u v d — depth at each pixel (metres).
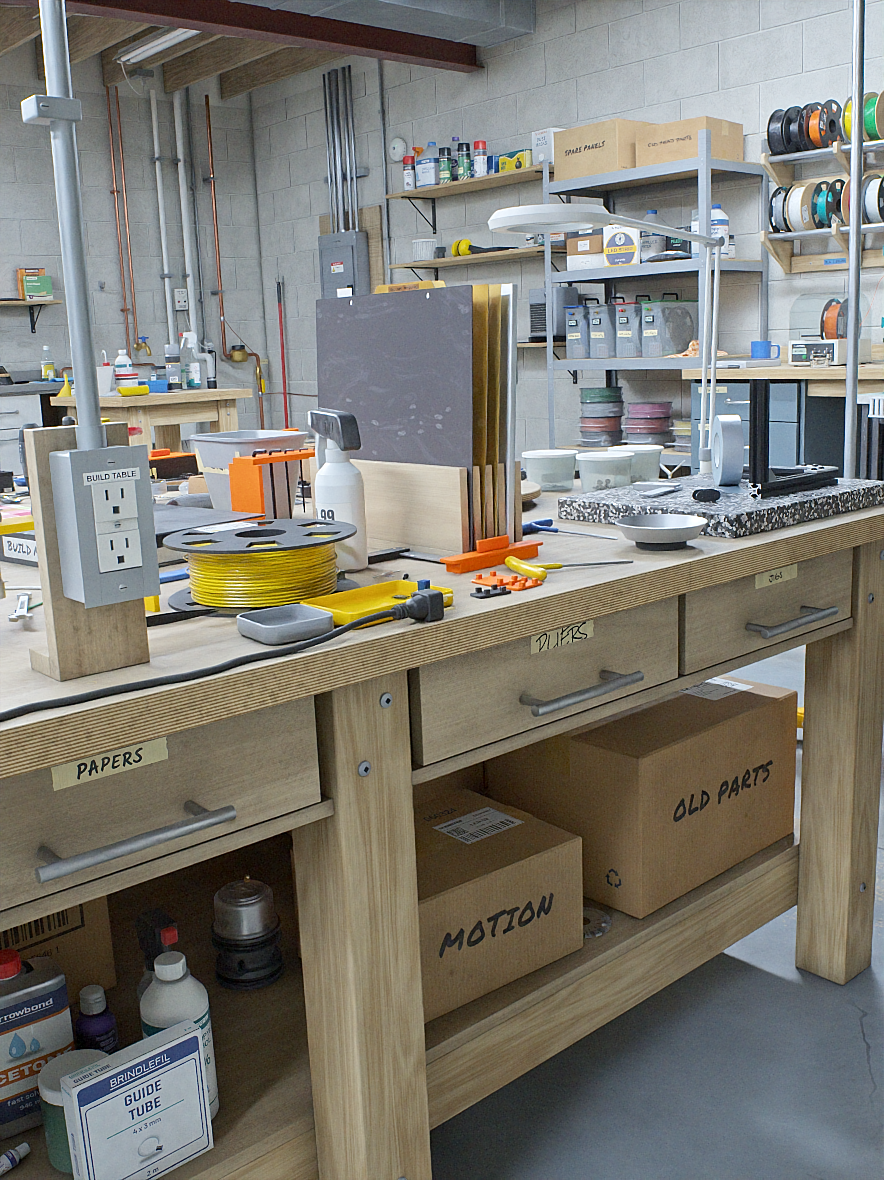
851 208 1.723
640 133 4.770
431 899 1.351
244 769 1.001
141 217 7.078
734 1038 1.675
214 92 7.290
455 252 5.990
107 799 0.918
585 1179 1.401
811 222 4.512
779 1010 1.740
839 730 1.725
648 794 1.572
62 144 0.837
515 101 5.755
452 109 6.096
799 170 4.668
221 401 4.861
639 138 4.778
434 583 1.239
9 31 5.801
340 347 1.496
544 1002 1.448
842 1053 1.625
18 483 2.396
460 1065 1.360
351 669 1.002
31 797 0.875
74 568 0.882
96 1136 1.070
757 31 4.700
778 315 4.857
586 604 1.196
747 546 1.380
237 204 7.504
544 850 1.464
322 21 5.273
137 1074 1.093
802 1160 1.414
